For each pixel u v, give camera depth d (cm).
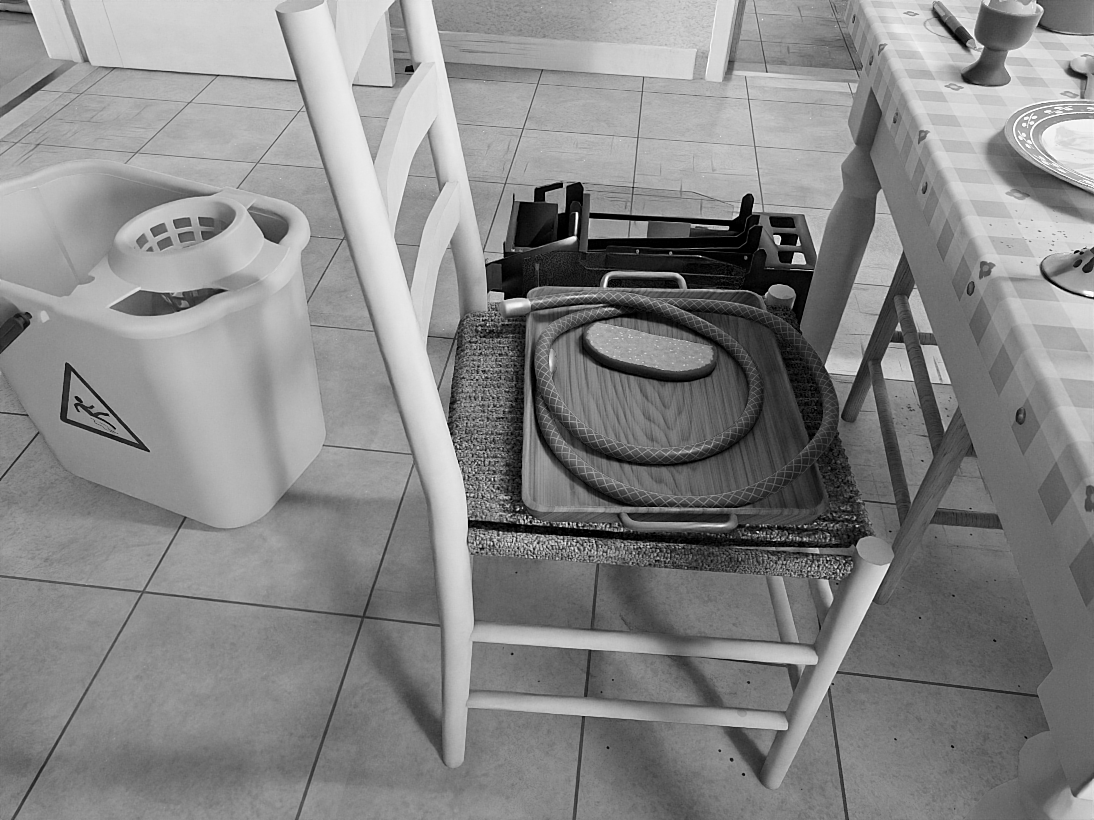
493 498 79.3
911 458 148.8
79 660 115.7
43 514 134.2
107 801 102.2
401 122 71.2
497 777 105.5
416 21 78.5
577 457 80.3
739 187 220.2
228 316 108.4
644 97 261.1
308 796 103.2
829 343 123.0
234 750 107.1
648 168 226.6
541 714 111.7
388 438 148.8
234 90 256.0
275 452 130.4
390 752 107.4
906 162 72.5
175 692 112.7
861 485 143.7
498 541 76.1
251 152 226.8
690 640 86.2
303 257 190.3
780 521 76.5
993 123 70.7
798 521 76.5
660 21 262.4
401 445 147.6
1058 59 81.9
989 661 119.5
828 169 229.0
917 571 130.7
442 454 67.9
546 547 76.0
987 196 61.4
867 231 110.0
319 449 145.2
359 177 51.5
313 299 178.6
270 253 112.3
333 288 181.8
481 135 238.5
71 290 138.0
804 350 91.0
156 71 264.7
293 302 122.1
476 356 94.5
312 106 48.5
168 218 115.8
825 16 321.1
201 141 230.7
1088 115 68.2
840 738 110.5
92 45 260.1
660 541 79.4
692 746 109.1
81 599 122.9
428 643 119.0
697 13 259.6
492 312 100.5
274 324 116.1
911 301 184.2
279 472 133.4
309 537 132.2
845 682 116.4
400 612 122.6
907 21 89.0
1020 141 63.9
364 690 113.6
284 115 244.3
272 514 135.4
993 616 125.1
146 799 102.5
